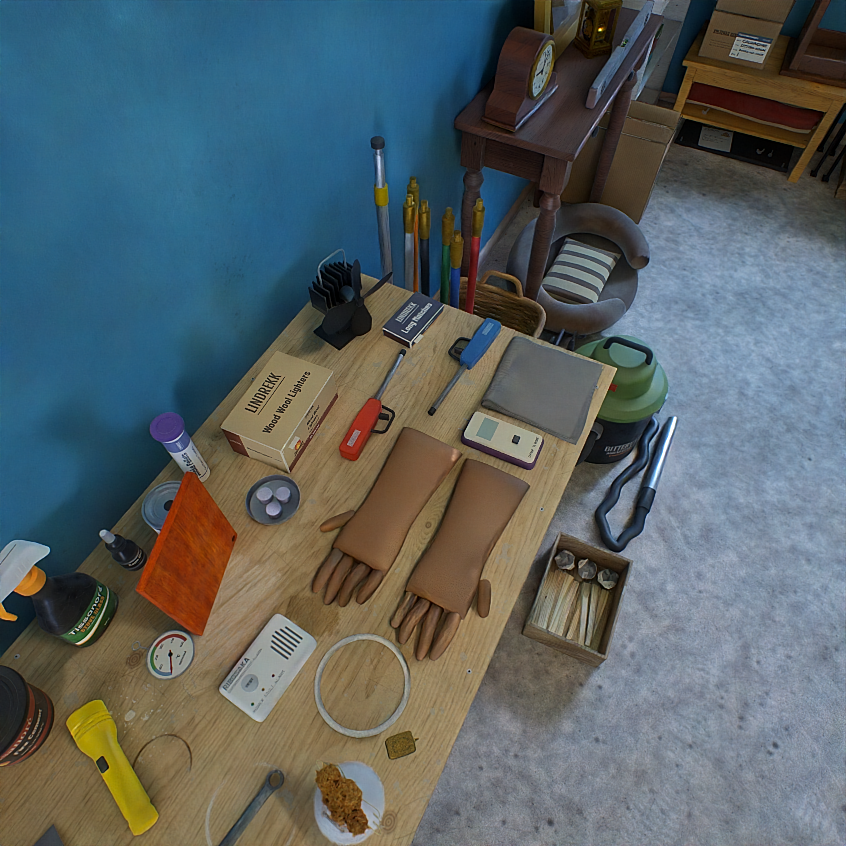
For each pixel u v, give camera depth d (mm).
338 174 1178
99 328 799
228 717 768
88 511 916
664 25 2671
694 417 1982
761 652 1570
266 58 880
